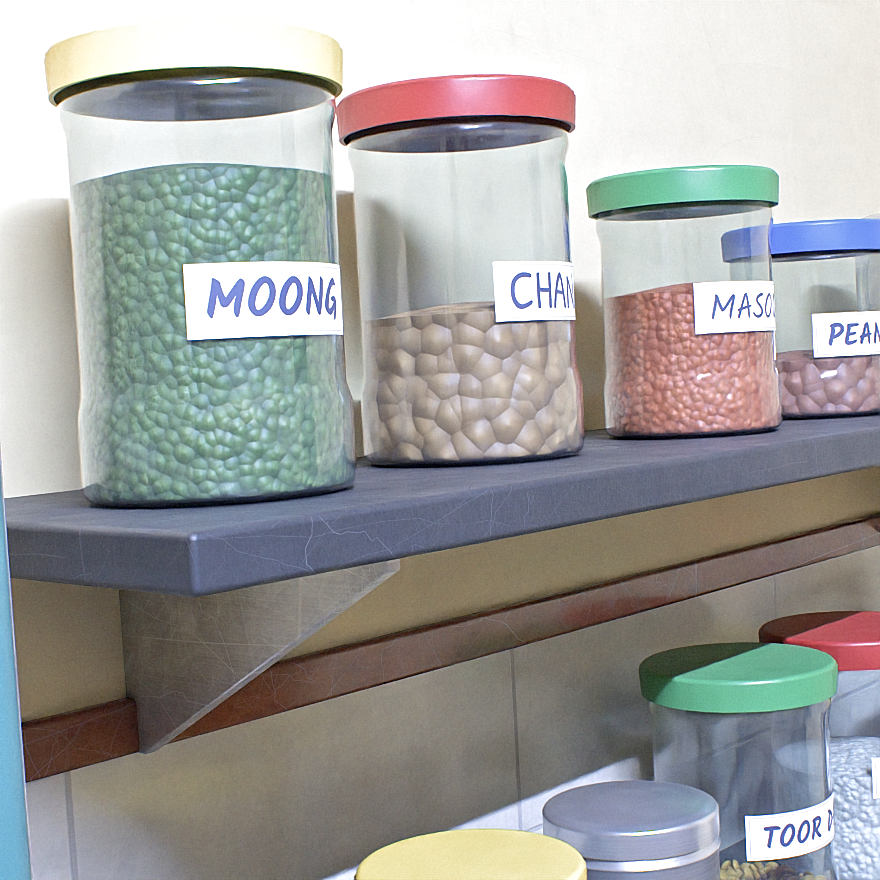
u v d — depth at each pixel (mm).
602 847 732
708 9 1031
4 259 622
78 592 648
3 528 349
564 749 894
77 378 649
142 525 466
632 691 946
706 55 1028
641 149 969
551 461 655
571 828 742
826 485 1151
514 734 859
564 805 771
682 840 733
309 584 577
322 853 746
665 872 730
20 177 628
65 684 643
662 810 750
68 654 644
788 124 1112
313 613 576
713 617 1018
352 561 486
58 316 642
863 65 1205
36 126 634
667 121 992
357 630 774
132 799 661
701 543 1018
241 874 707
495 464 656
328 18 762
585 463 631
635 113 964
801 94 1128
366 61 782
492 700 845
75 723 636
